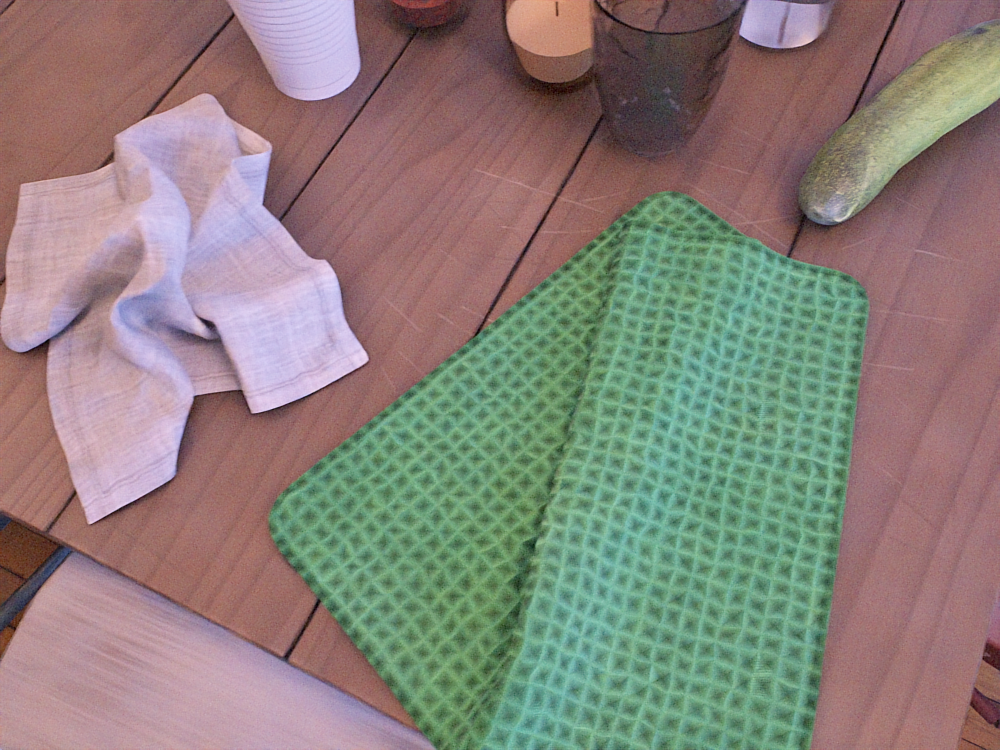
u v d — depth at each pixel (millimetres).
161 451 467
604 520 428
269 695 714
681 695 404
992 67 510
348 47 570
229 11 630
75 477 470
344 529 449
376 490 457
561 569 413
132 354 466
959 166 532
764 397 468
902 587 424
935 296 493
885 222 517
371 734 696
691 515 440
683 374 464
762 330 484
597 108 570
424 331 503
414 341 500
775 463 451
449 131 569
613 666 411
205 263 523
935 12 589
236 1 518
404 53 602
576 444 450
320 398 487
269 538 453
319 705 708
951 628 414
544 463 458
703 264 493
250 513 459
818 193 491
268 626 433
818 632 413
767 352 479
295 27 529
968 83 508
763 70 576
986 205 518
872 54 576
